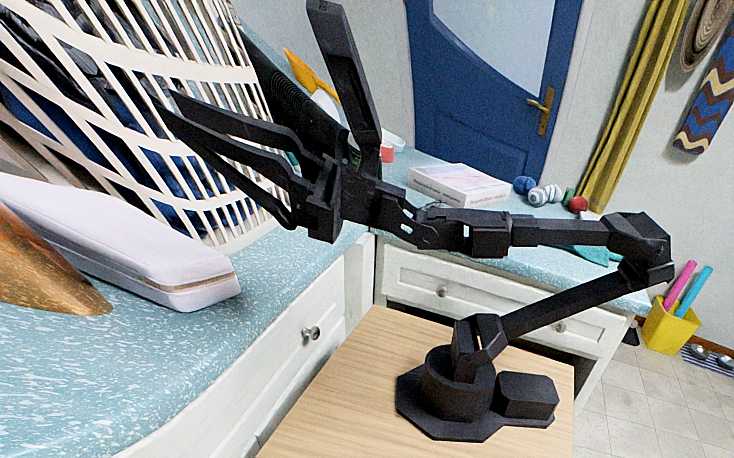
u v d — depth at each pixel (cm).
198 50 103.8
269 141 40.7
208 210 60.6
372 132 36.8
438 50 204.0
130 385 41.3
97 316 46.3
